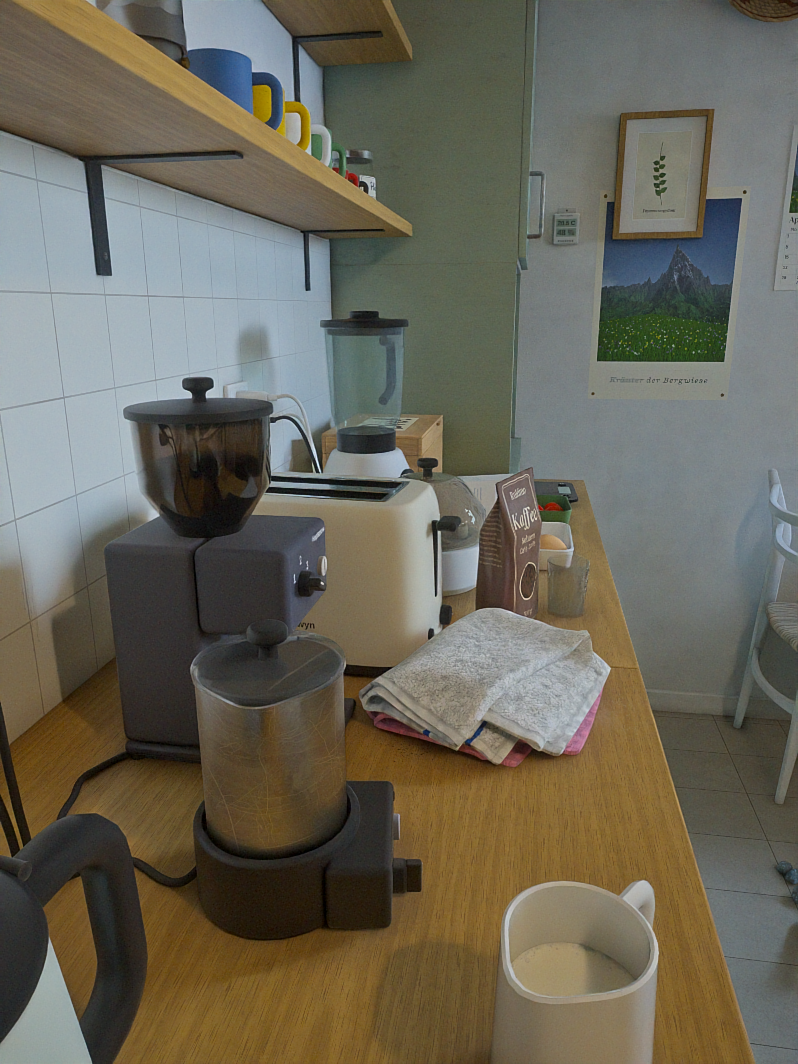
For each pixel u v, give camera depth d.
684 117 2.089
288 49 1.443
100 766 0.673
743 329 2.228
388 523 0.793
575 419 2.377
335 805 0.501
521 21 1.583
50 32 0.441
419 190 1.704
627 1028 0.340
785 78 2.045
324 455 1.538
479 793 0.641
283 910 0.484
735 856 1.893
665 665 2.546
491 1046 0.386
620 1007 0.335
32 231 0.719
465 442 1.841
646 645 2.538
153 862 0.563
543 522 1.320
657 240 2.201
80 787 0.647
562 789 0.646
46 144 0.736
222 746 0.466
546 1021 0.334
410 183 1.704
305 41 1.474
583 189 2.197
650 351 2.285
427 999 0.450
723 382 2.276
